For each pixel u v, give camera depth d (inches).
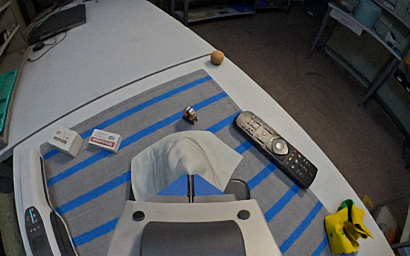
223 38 76.47
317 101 58.07
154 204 3.16
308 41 90.68
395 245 13.87
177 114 13.37
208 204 3.27
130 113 13.03
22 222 6.38
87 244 7.12
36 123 11.35
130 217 2.73
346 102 60.66
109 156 10.77
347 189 10.50
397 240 19.55
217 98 14.70
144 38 19.90
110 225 8.17
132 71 16.00
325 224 8.73
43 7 37.18
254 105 14.71
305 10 144.52
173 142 8.80
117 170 10.29
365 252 7.08
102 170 10.12
